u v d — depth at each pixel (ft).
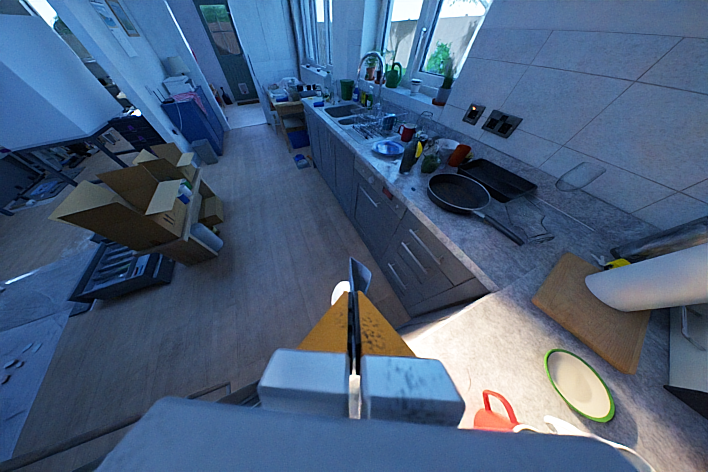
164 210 3.183
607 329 1.236
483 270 1.623
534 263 1.663
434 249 2.237
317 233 5.632
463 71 2.621
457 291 2.099
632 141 1.530
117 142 10.882
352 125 3.899
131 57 5.971
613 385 1.076
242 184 7.471
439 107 3.211
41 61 4.722
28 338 3.710
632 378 1.094
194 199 4.727
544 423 0.981
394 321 3.932
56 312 4.074
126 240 3.261
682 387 1.002
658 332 1.260
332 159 5.000
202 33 12.531
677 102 1.279
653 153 1.452
